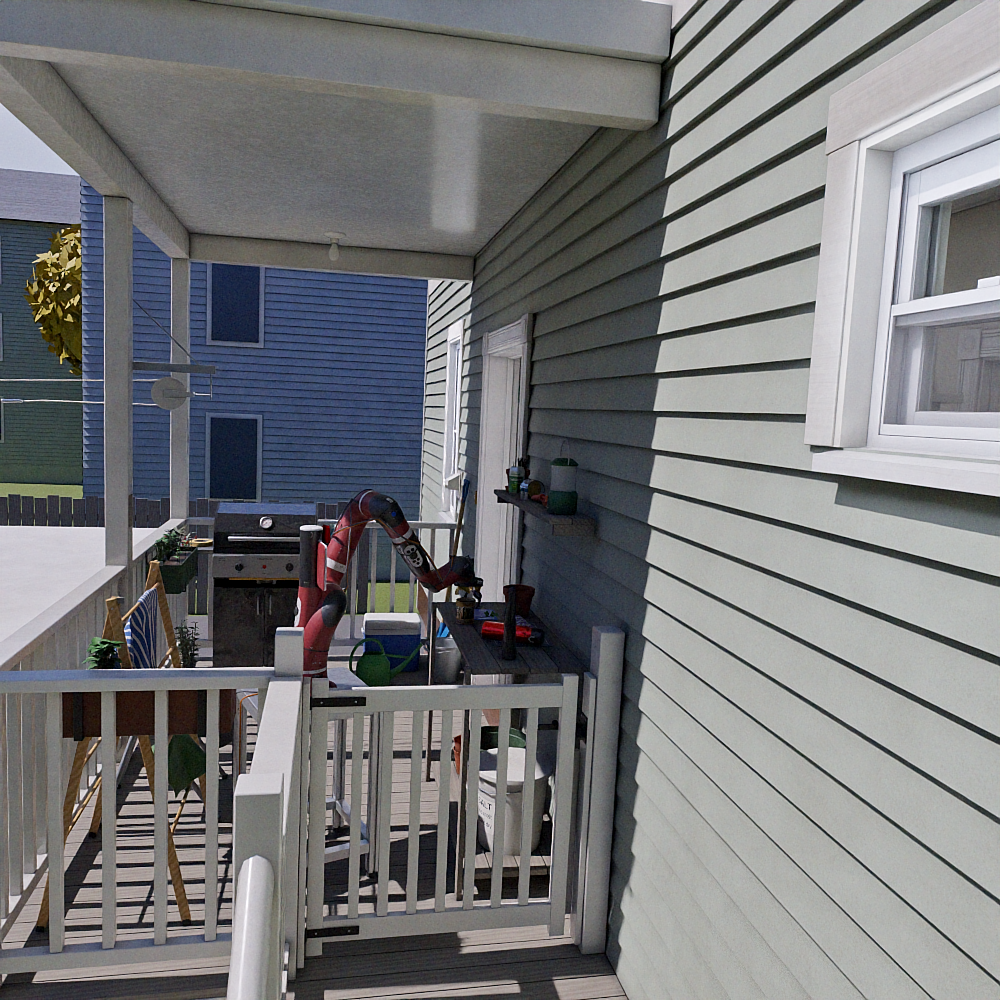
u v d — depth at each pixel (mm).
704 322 2107
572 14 2301
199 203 4420
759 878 1778
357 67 2255
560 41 2304
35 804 2786
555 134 3069
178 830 3358
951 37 1267
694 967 2089
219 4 2173
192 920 2784
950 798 1263
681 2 2291
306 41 2223
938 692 1278
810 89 1689
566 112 2396
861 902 1451
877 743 1435
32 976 2484
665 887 2270
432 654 3833
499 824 2633
